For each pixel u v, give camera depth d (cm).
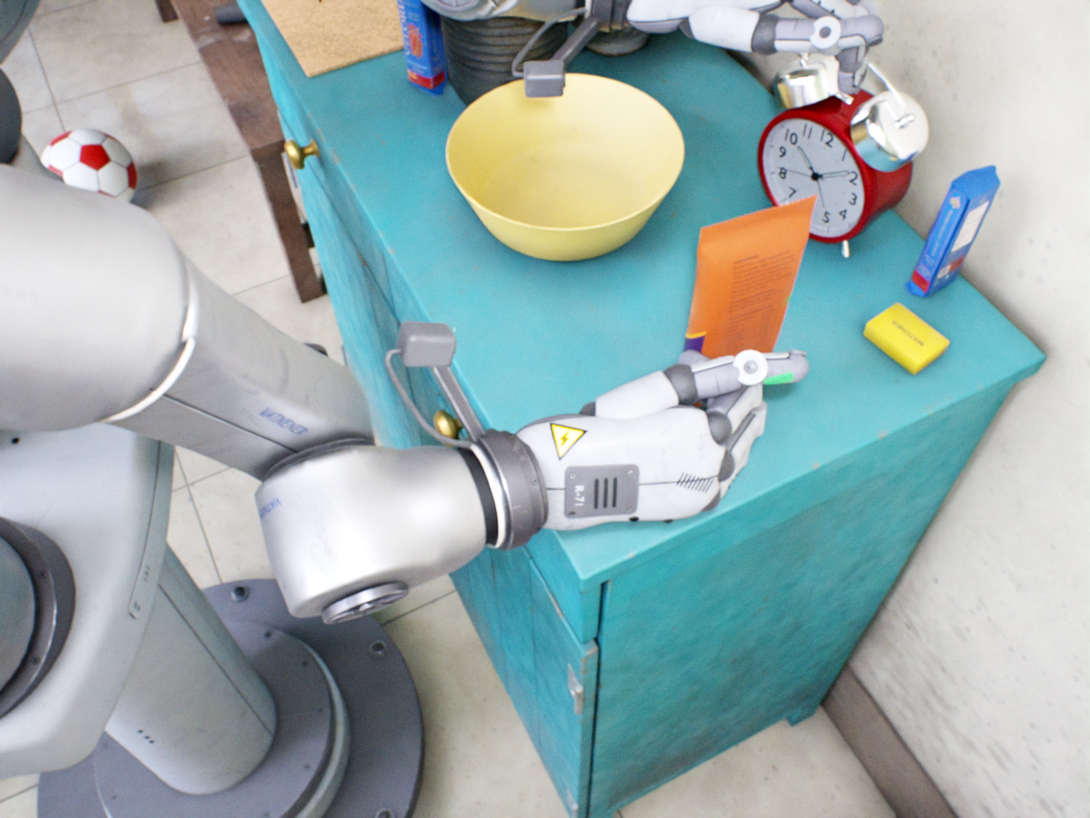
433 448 51.1
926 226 87.4
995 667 103.9
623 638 82.5
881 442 73.4
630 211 86.2
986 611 101.5
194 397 37.8
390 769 138.8
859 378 75.7
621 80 98.0
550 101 88.4
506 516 50.6
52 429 31.5
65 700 67.2
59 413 30.3
